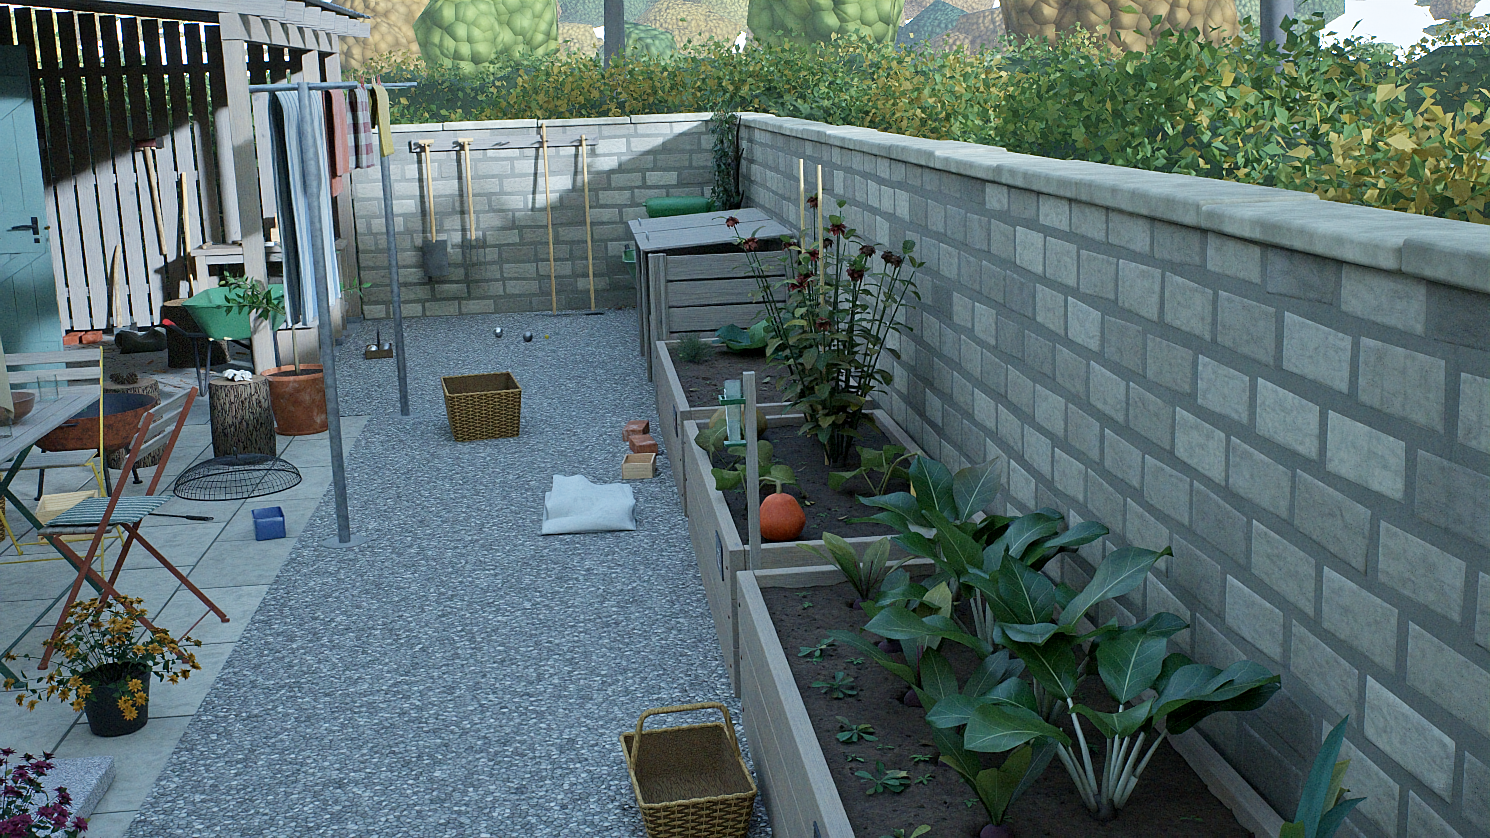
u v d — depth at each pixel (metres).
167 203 12.173
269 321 8.777
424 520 6.670
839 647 3.850
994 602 3.334
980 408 4.938
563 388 9.458
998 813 2.861
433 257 12.413
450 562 6.066
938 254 5.391
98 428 6.975
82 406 5.553
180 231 12.232
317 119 7.102
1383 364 2.439
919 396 5.820
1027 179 4.186
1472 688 2.245
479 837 3.833
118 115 12.006
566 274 12.655
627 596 5.590
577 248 12.626
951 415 5.333
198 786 4.173
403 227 12.439
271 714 4.640
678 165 12.588
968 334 5.040
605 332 11.525
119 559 5.432
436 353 10.872
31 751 4.438
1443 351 2.272
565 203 12.545
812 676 3.664
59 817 3.395
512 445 8.005
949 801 3.009
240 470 7.655
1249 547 2.981
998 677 3.193
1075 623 3.256
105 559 6.274
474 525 6.567
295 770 4.250
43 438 6.980
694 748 4.122
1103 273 3.707
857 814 2.974
